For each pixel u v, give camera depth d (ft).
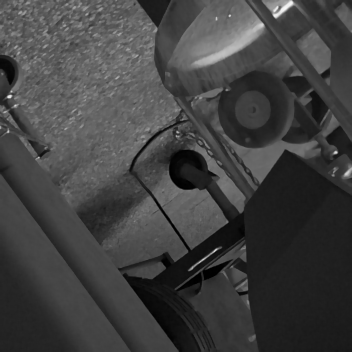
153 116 10.082
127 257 15.761
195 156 11.866
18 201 5.298
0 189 5.132
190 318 9.743
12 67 6.533
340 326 0.331
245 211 0.416
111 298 5.610
